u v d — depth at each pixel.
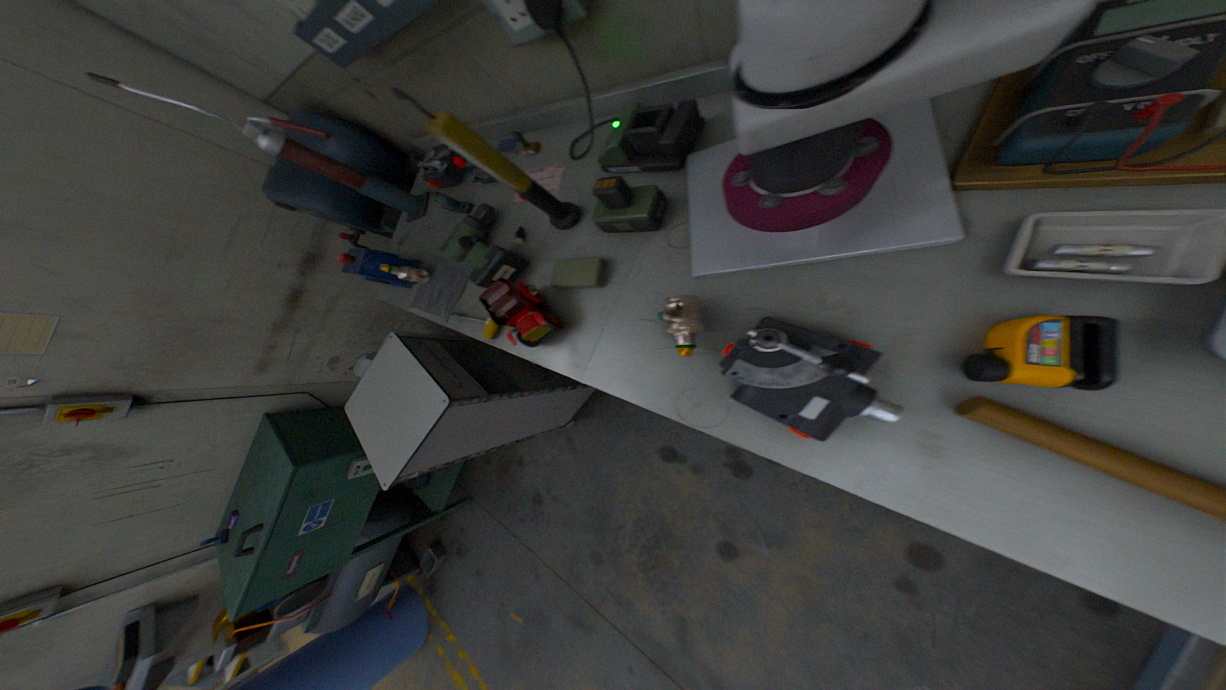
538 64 0.514
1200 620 0.202
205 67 0.811
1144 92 0.220
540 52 0.488
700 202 0.425
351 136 0.871
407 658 1.828
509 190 0.690
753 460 1.105
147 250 0.869
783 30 0.168
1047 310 0.259
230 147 0.915
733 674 1.019
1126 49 0.218
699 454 1.202
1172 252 0.232
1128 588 0.217
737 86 0.229
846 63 0.180
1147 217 0.232
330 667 1.448
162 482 1.070
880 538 0.902
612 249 0.509
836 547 0.948
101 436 0.928
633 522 1.286
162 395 0.994
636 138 0.448
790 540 1.008
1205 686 0.556
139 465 1.012
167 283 0.918
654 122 0.452
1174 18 0.219
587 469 1.444
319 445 1.082
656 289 0.453
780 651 0.969
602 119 0.579
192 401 1.035
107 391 0.906
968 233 0.293
